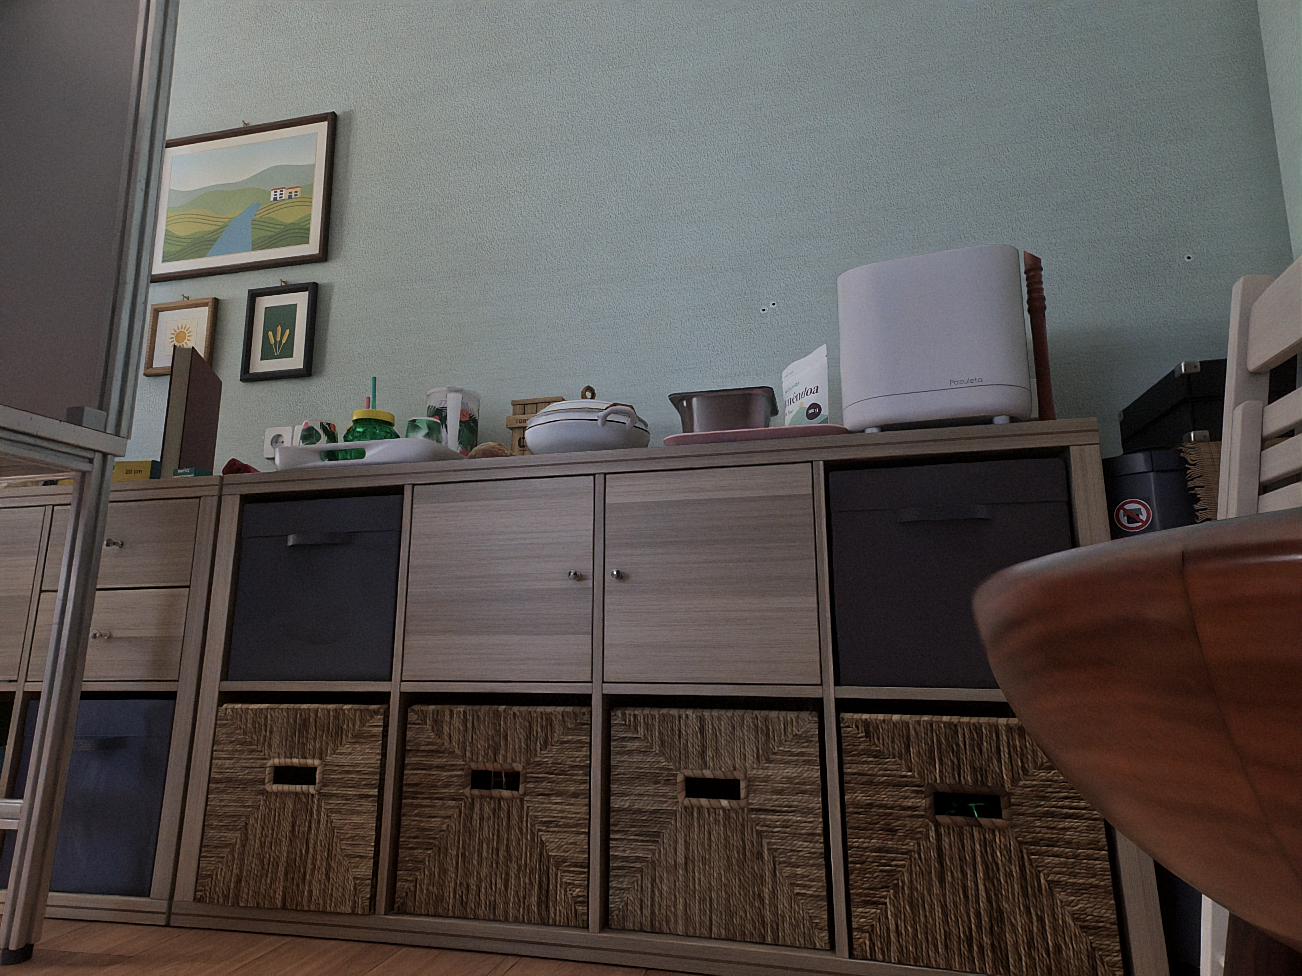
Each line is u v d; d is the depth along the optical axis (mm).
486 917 1193
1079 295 1531
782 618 1151
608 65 1904
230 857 1297
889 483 1155
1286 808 117
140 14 1491
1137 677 135
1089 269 1535
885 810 1071
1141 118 1565
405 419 1865
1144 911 979
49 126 1561
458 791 1243
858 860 1067
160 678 1404
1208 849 141
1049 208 1576
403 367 1893
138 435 2056
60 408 1420
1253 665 113
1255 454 868
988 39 1674
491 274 1879
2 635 1509
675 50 1864
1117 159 1561
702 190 1779
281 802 1295
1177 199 1520
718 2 1858
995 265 1154
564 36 1952
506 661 1247
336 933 1232
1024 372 1140
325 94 2112
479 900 1206
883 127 1697
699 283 1738
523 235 1877
